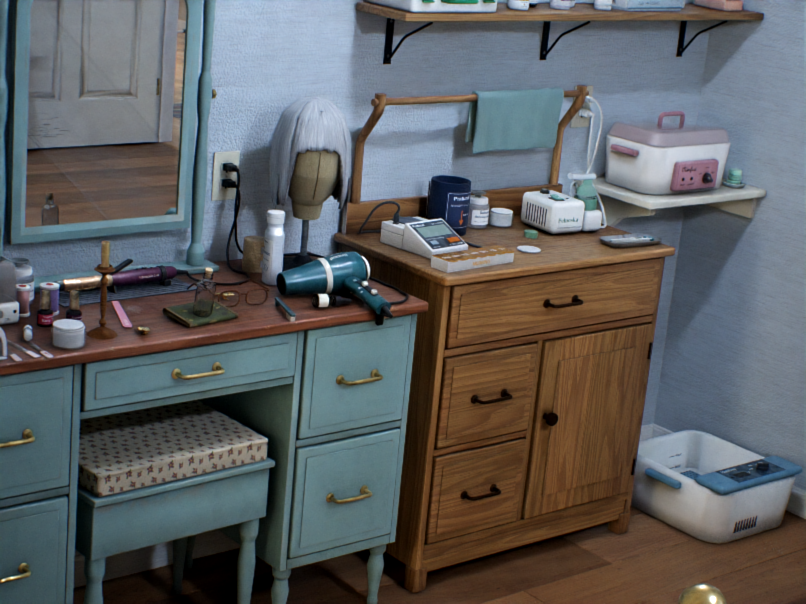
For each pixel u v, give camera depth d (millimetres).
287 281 3594
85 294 3495
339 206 3757
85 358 3154
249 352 3416
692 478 4760
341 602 3913
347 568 4092
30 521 3190
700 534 4443
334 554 3746
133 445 3449
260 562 4078
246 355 3413
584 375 4152
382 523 3802
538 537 4237
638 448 4675
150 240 3738
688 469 4826
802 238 4578
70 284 3447
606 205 4527
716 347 4861
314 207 3763
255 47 3772
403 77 4074
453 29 4134
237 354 3397
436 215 4109
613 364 4212
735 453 4719
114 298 3487
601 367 4185
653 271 4213
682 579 4207
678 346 4976
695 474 4792
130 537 3379
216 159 3784
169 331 3317
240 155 3830
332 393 3593
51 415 3153
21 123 3374
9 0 3360
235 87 3768
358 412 3658
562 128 4423
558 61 4398
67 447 3200
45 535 3221
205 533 4065
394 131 4104
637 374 4290
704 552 4380
